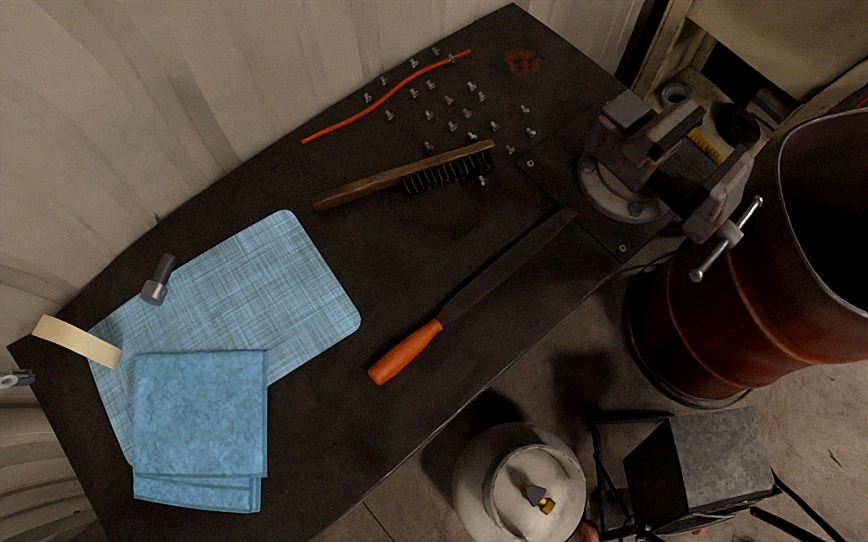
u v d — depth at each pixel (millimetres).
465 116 665
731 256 892
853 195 932
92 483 487
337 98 704
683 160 554
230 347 550
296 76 616
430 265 593
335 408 530
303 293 575
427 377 543
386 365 522
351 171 640
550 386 1397
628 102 555
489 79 701
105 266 610
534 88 696
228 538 477
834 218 989
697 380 1195
